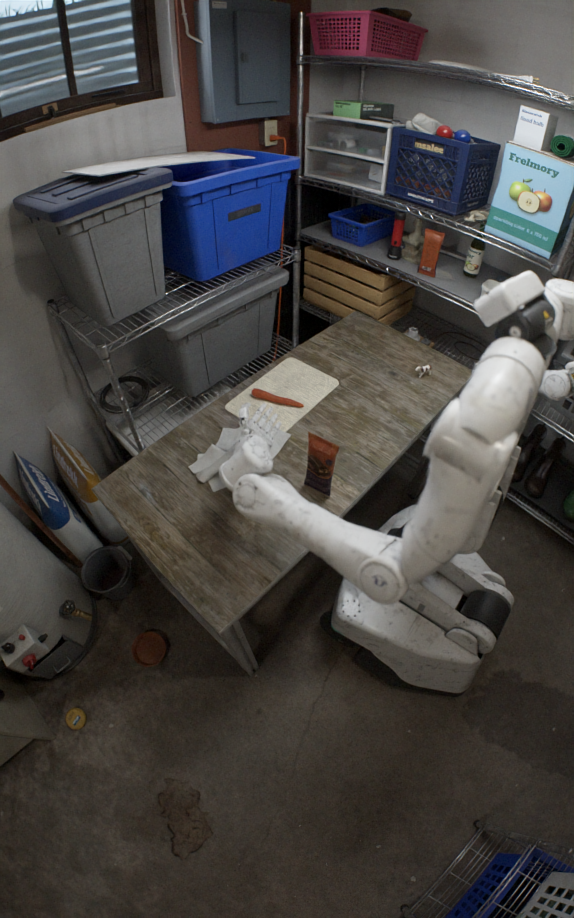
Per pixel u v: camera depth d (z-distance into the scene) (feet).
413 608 4.177
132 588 5.434
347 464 3.582
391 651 4.070
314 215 6.309
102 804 3.654
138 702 4.519
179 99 3.517
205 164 4.082
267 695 4.656
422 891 3.036
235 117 3.842
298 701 4.614
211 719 4.447
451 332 6.227
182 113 3.678
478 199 4.204
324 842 3.524
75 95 2.887
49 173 3.124
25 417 4.651
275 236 4.339
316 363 4.431
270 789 3.936
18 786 3.605
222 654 4.968
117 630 5.094
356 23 2.905
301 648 5.037
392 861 3.330
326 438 3.763
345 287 5.883
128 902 2.859
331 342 4.679
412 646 3.890
